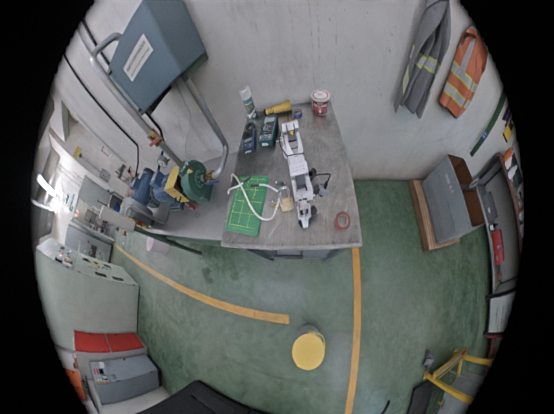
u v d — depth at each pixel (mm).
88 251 1581
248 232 533
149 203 1123
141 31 146
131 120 672
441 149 660
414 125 637
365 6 234
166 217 1056
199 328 1212
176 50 289
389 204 1173
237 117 870
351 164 1185
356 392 654
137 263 1897
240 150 721
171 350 1148
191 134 962
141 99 377
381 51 376
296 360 750
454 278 605
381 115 693
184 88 621
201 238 893
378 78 503
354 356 806
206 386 907
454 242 666
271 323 1105
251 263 1355
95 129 513
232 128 952
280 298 1171
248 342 1075
